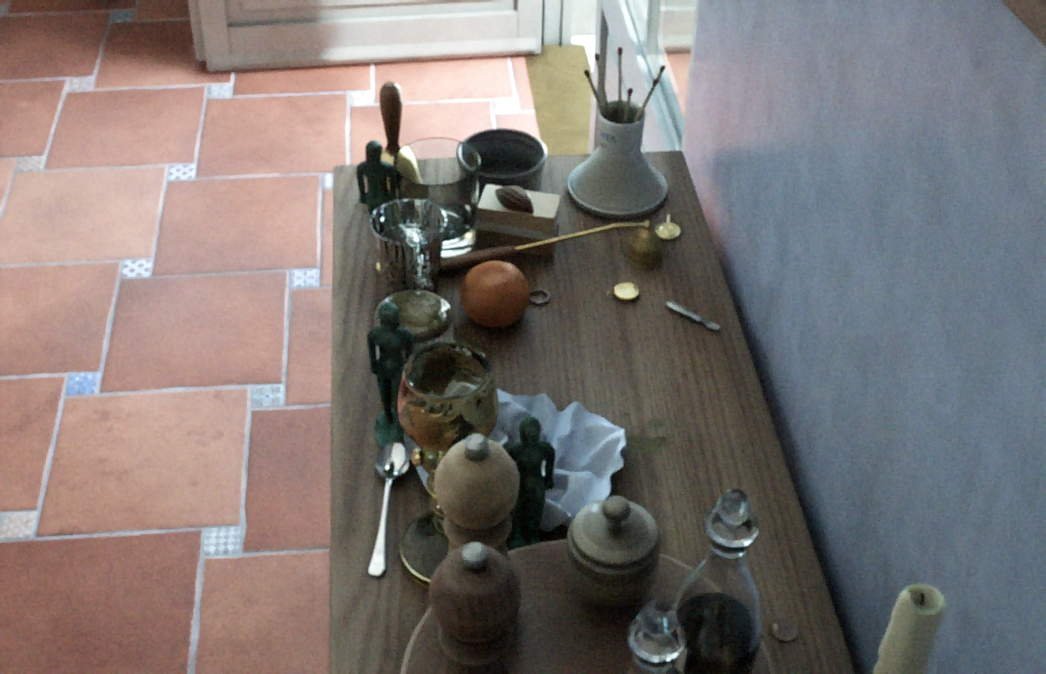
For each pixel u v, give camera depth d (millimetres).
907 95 898
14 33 3316
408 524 1101
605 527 974
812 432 1151
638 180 1433
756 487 1151
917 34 874
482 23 3196
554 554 1047
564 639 987
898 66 911
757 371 1323
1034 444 739
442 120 3055
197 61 3229
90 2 3441
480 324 1288
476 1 3174
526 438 1029
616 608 1001
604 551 962
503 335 1291
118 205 2789
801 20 1121
